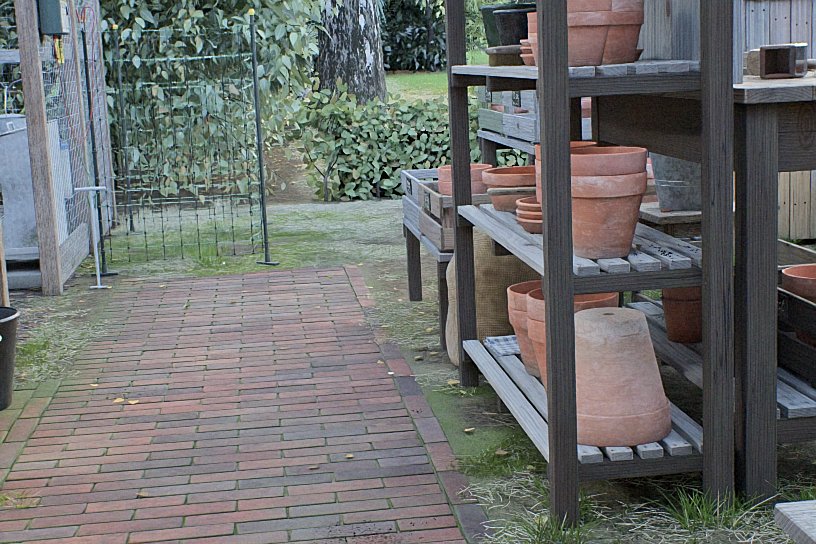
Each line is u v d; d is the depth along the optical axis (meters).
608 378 2.399
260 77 7.898
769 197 2.294
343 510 2.497
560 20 2.174
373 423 3.079
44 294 4.980
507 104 4.011
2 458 2.933
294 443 2.942
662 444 2.435
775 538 2.251
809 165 2.311
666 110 2.713
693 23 2.411
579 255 2.391
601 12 2.249
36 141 4.880
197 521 2.475
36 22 4.840
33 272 5.210
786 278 2.717
